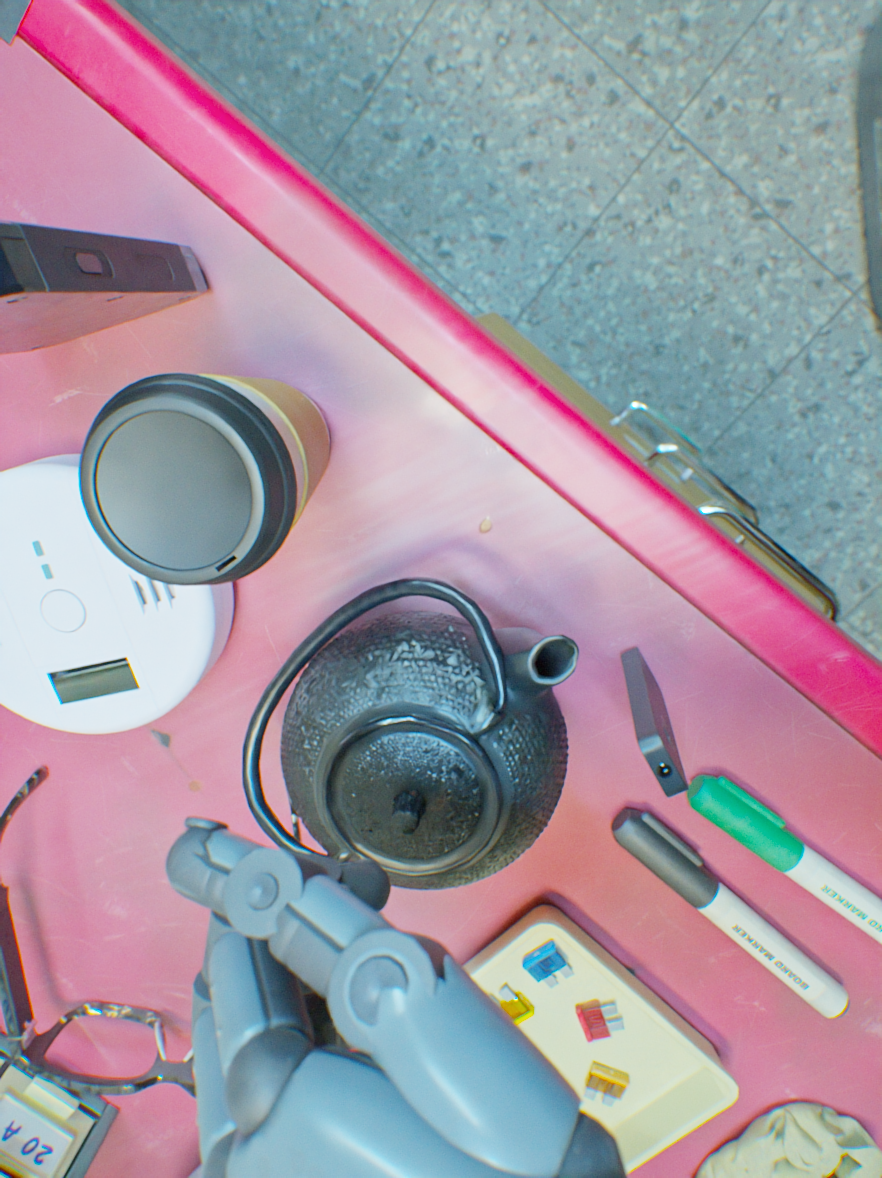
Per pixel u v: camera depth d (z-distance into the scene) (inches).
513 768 12.57
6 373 14.60
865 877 15.84
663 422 37.37
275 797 16.60
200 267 13.76
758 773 15.44
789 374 45.06
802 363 44.84
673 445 26.87
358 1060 6.85
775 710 15.05
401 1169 6.20
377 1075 6.73
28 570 13.96
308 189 13.40
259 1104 6.75
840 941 16.30
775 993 16.79
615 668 15.11
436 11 41.78
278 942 7.54
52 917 17.97
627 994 16.00
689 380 45.62
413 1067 6.63
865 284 43.46
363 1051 6.93
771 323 44.41
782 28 40.62
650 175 42.94
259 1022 7.24
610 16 41.13
